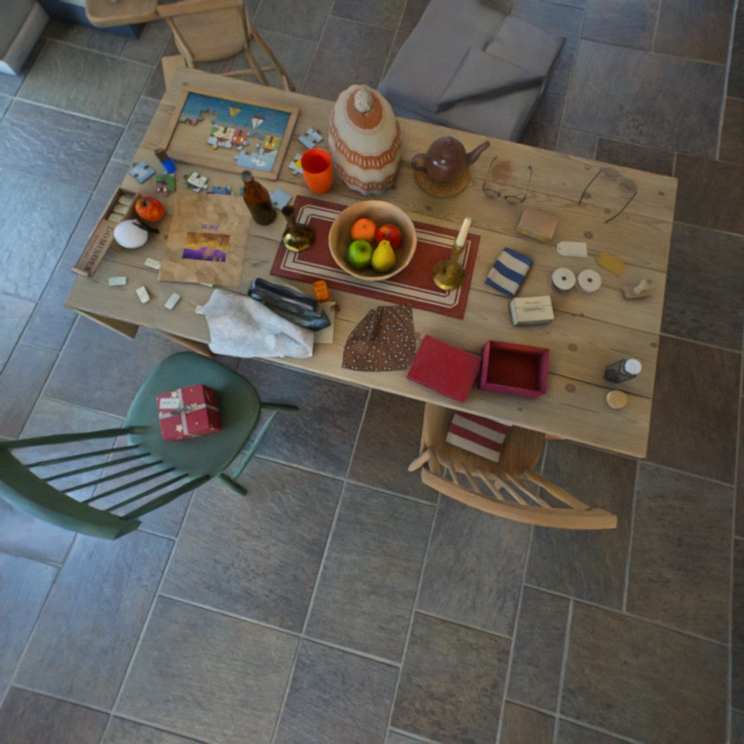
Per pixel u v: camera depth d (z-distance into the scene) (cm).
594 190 132.3
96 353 197.0
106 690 164.6
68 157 222.5
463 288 123.7
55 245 210.2
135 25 237.4
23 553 176.4
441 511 180.9
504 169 133.9
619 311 122.6
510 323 121.4
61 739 161.0
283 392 193.0
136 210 124.3
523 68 203.9
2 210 214.7
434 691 164.8
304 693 164.5
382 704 163.7
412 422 190.1
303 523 179.4
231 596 172.5
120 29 238.2
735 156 225.0
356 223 119.4
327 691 164.6
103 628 169.6
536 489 183.3
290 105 139.5
